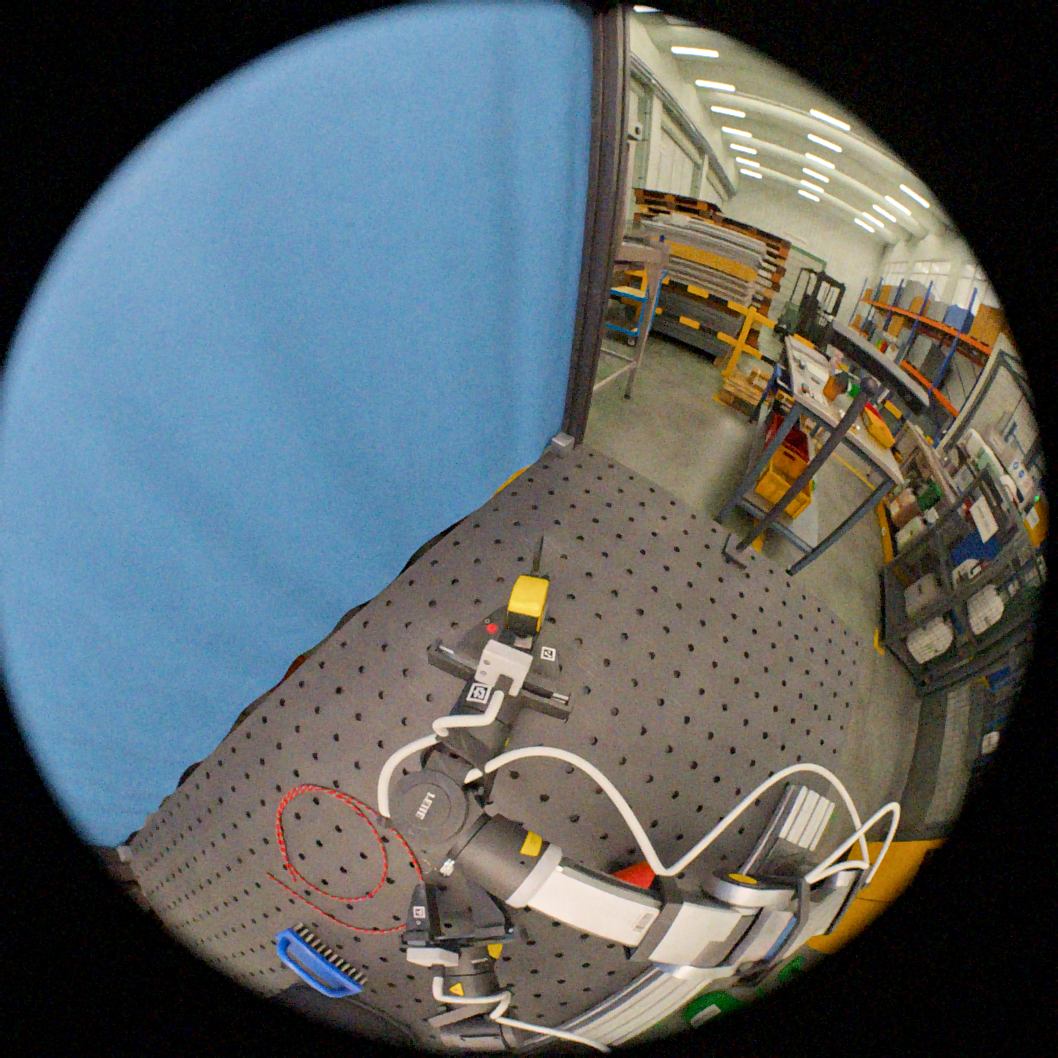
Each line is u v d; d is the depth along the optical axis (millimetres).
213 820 182
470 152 147
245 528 236
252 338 150
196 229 59
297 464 246
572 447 653
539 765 320
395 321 247
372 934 131
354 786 287
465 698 236
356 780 293
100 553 98
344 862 209
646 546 517
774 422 1507
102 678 97
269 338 162
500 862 117
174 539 166
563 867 117
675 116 2409
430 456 405
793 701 327
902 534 1189
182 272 73
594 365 510
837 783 124
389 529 421
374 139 94
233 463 194
